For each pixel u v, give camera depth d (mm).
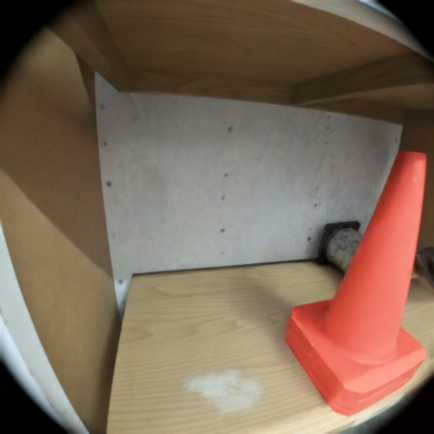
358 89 489
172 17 333
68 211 476
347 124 893
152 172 779
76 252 513
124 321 647
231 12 314
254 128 812
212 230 906
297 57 486
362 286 447
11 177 277
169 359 541
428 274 608
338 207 1017
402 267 406
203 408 433
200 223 883
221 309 723
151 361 531
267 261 1021
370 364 438
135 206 803
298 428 395
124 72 549
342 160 942
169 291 794
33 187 336
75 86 497
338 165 945
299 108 826
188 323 660
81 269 539
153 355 548
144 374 496
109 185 759
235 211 902
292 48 437
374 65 437
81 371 469
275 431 392
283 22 332
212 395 460
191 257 923
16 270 282
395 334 446
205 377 502
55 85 395
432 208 811
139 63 582
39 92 338
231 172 846
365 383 398
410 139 886
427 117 797
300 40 394
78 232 532
